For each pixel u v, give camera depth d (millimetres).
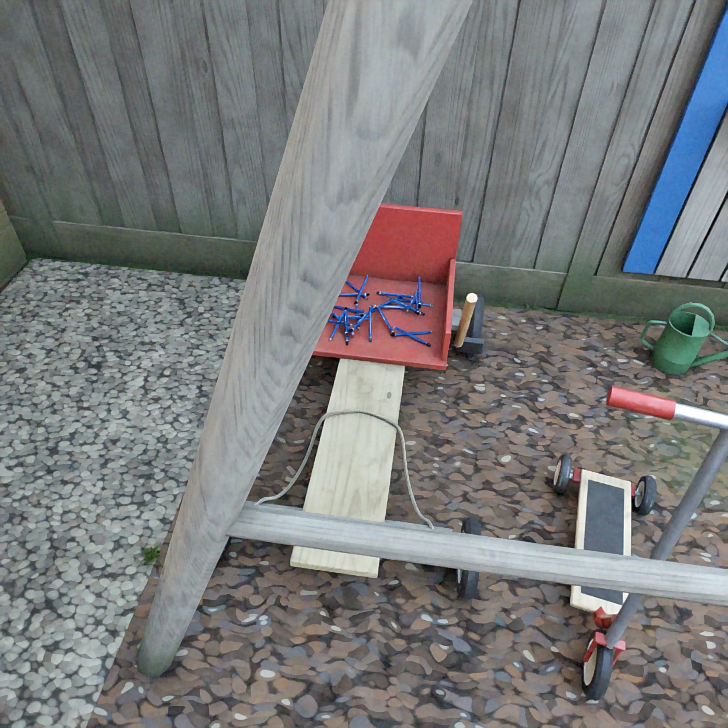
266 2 1517
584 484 1445
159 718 1134
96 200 2008
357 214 377
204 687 1174
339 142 337
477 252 1938
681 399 1764
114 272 2134
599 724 1147
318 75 326
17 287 2058
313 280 414
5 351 1832
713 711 1168
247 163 1830
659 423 1695
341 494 1320
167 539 1398
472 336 1729
